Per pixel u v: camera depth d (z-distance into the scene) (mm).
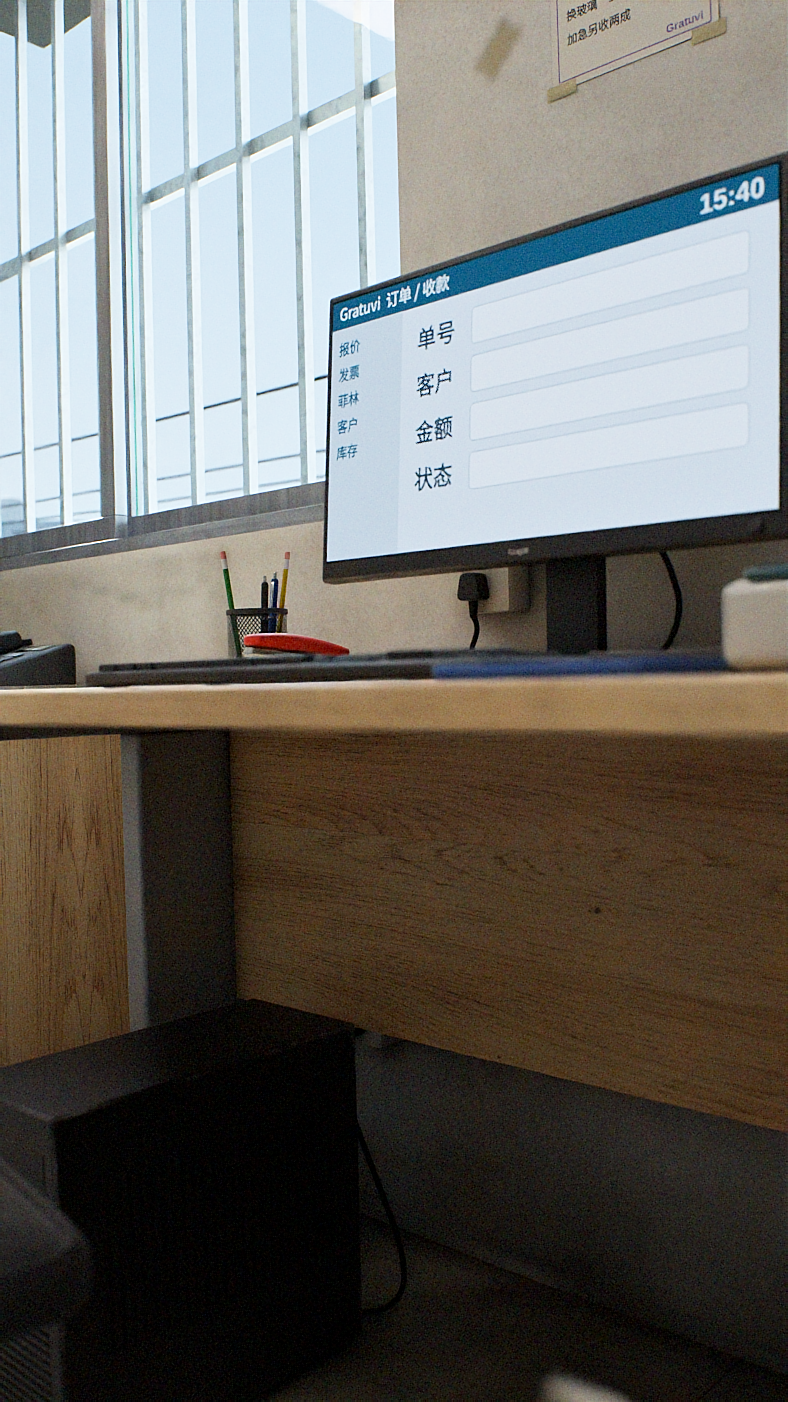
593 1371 1234
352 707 623
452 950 1291
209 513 1946
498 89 1414
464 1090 1497
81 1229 1040
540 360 1119
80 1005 1586
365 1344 1299
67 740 1575
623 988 1147
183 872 1479
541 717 542
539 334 1121
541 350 1119
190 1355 1126
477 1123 1484
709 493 996
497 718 559
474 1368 1247
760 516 965
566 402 1097
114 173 2067
